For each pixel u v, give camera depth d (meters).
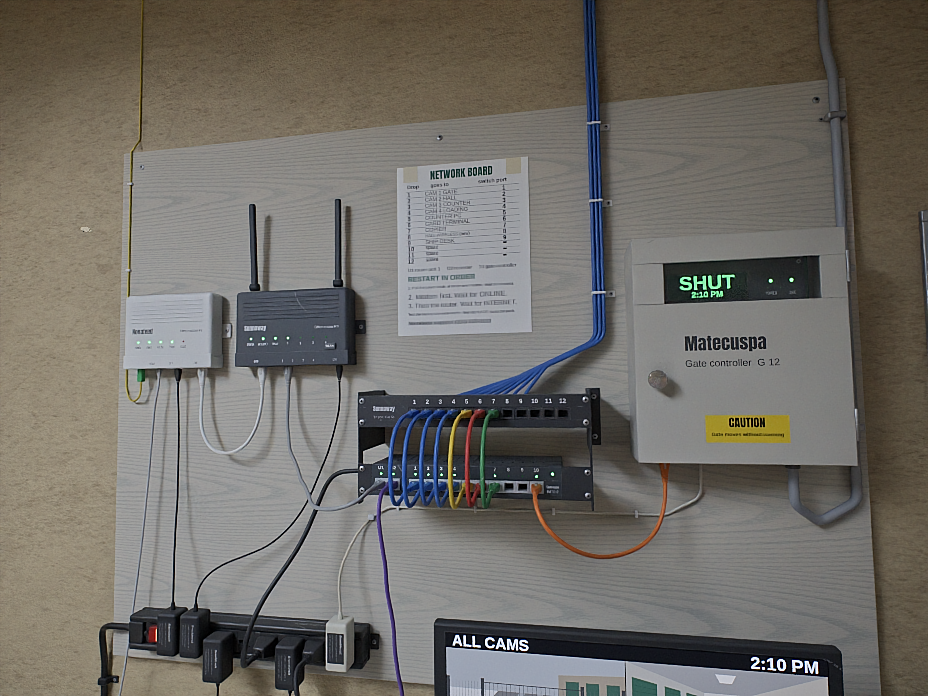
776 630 0.752
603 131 0.835
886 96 0.781
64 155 1.043
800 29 0.808
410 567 0.853
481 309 0.853
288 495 0.898
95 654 0.971
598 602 0.798
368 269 0.894
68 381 1.013
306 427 0.899
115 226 1.013
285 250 0.924
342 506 0.686
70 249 1.029
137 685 0.952
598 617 0.797
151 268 0.971
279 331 0.879
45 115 1.057
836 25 0.799
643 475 0.796
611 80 0.856
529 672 0.617
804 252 0.689
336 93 0.943
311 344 0.867
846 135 0.770
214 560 0.917
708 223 0.799
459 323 0.859
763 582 0.759
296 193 0.926
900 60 0.780
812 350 0.681
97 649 0.971
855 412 0.669
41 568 1.002
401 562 0.857
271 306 0.883
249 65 0.979
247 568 0.905
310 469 0.894
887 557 0.749
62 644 0.985
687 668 0.587
